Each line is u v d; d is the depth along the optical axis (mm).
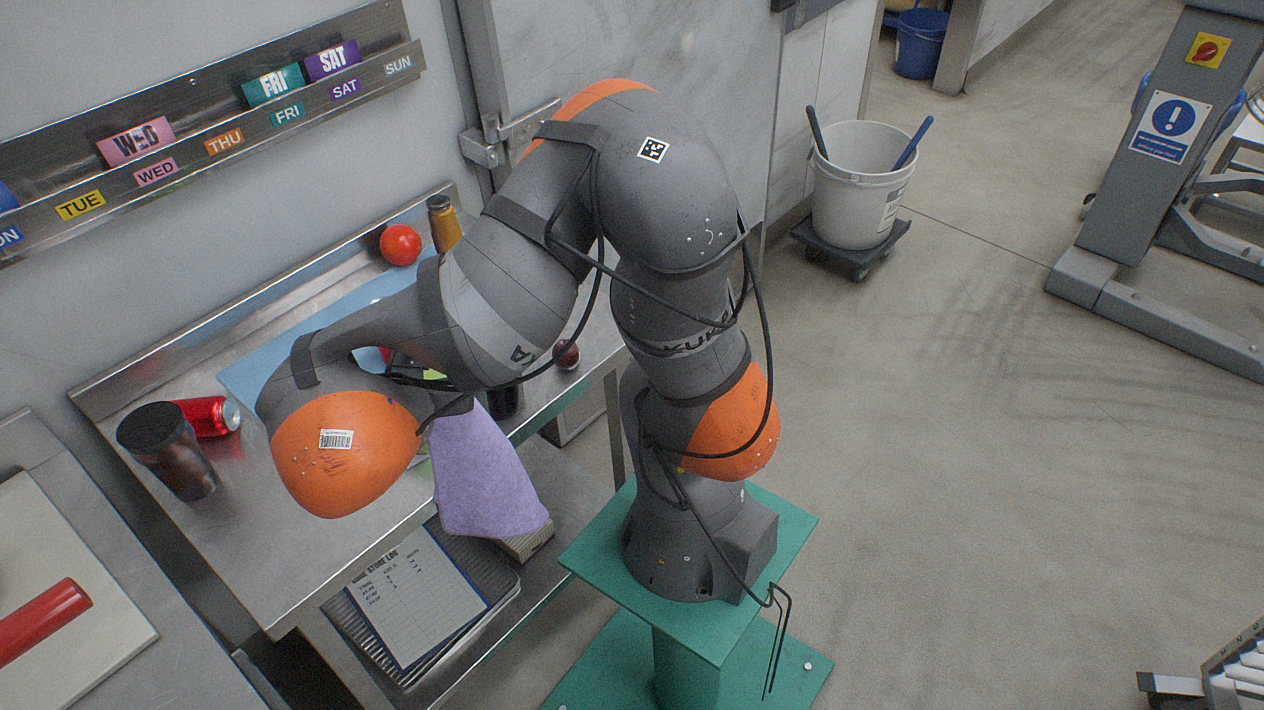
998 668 1883
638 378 1048
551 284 726
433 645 1645
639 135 678
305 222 1453
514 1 1457
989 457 2313
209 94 1215
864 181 2511
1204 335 2507
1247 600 1982
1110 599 1995
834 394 2501
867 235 2691
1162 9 4403
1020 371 2545
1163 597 1994
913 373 2553
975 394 2483
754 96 2240
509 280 707
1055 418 2407
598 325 1441
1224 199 2899
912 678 1873
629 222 684
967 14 3519
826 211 2681
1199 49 2203
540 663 1927
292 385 742
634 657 1918
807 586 2048
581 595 2049
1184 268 2872
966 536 2134
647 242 687
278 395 741
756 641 1937
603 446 2384
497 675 1909
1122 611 1972
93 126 1118
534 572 1788
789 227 3045
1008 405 2448
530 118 1607
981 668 1884
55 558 1140
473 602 1710
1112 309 2664
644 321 832
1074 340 2635
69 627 1065
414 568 1771
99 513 1211
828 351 2632
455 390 825
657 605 1272
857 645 1934
